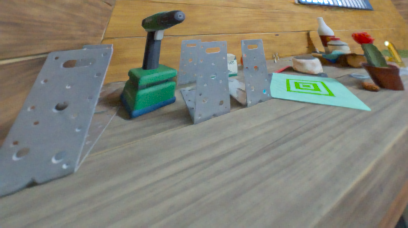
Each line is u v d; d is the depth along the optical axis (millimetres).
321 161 130
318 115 201
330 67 462
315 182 112
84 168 131
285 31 812
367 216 103
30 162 119
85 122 140
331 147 145
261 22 762
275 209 96
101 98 280
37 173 118
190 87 322
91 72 158
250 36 690
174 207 99
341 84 310
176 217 93
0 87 176
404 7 1927
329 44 705
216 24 637
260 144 152
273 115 204
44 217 96
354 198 105
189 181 116
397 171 133
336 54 475
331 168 123
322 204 97
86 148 152
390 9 1871
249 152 142
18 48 190
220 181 115
